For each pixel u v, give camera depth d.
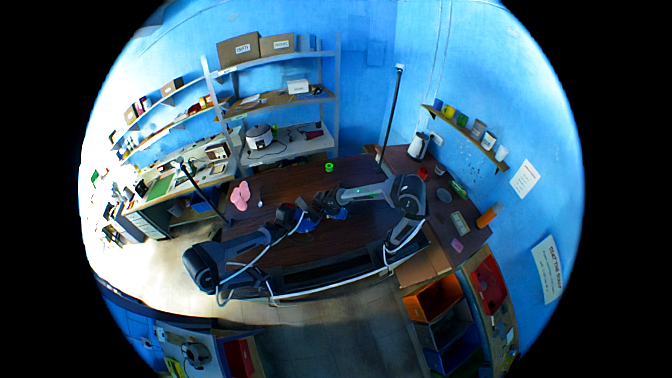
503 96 0.415
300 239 0.743
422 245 0.704
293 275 0.623
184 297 1.003
